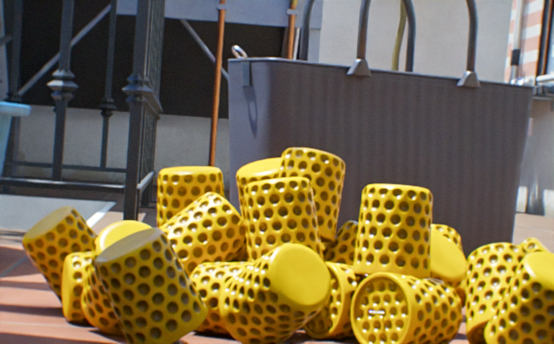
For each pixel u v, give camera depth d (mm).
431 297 1295
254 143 1937
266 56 5469
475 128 2063
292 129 1913
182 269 1188
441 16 5876
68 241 1416
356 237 1431
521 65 5459
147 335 1173
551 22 5381
